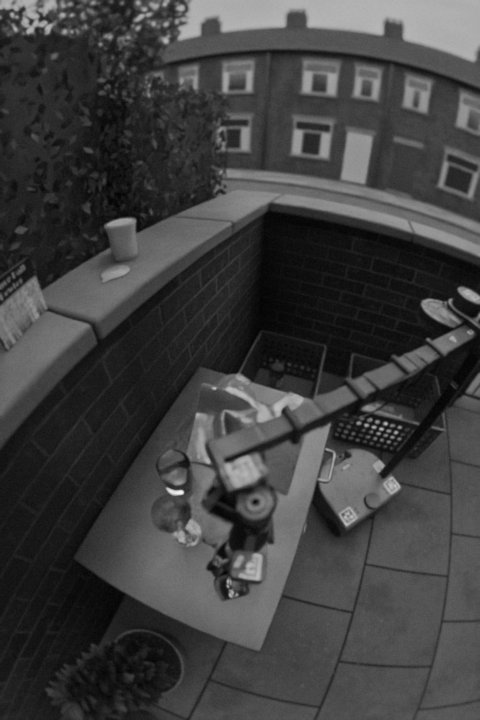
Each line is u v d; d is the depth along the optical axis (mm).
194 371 1051
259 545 411
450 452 1395
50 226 666
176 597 481
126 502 634
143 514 617
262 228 1322
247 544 381
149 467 713
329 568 989
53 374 412
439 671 561
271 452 770
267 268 1491
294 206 1195
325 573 974
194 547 572
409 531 1088
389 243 1170
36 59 286
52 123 492
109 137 677
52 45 291
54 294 552
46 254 691
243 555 369
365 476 1147
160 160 946
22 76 284
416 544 1037
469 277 1101
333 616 835
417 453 1385
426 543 1034
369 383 453
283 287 1537
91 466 592
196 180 1239
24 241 599
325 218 1183
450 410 1624
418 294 1272
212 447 359
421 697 482
